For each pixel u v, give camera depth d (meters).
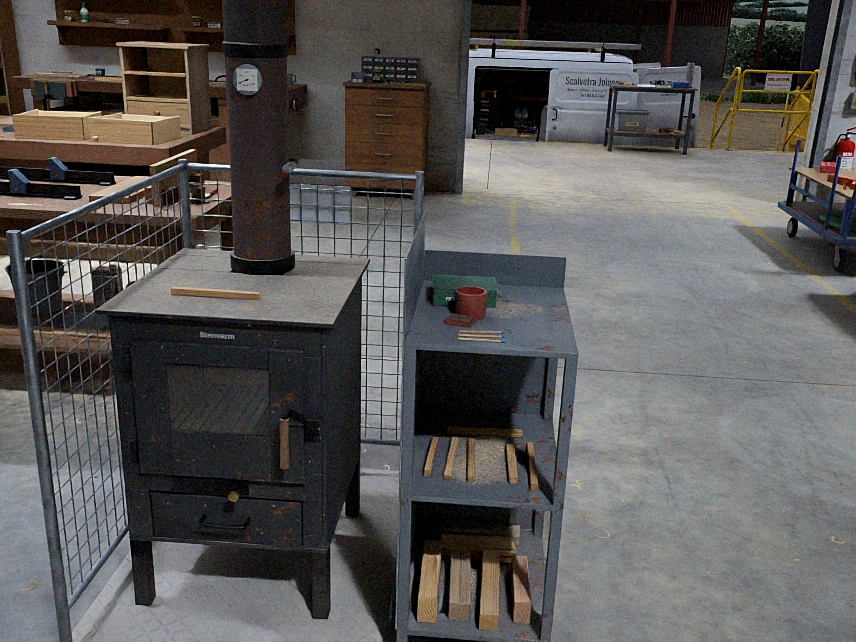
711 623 2.226
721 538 2.598
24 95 7.766
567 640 2.143
